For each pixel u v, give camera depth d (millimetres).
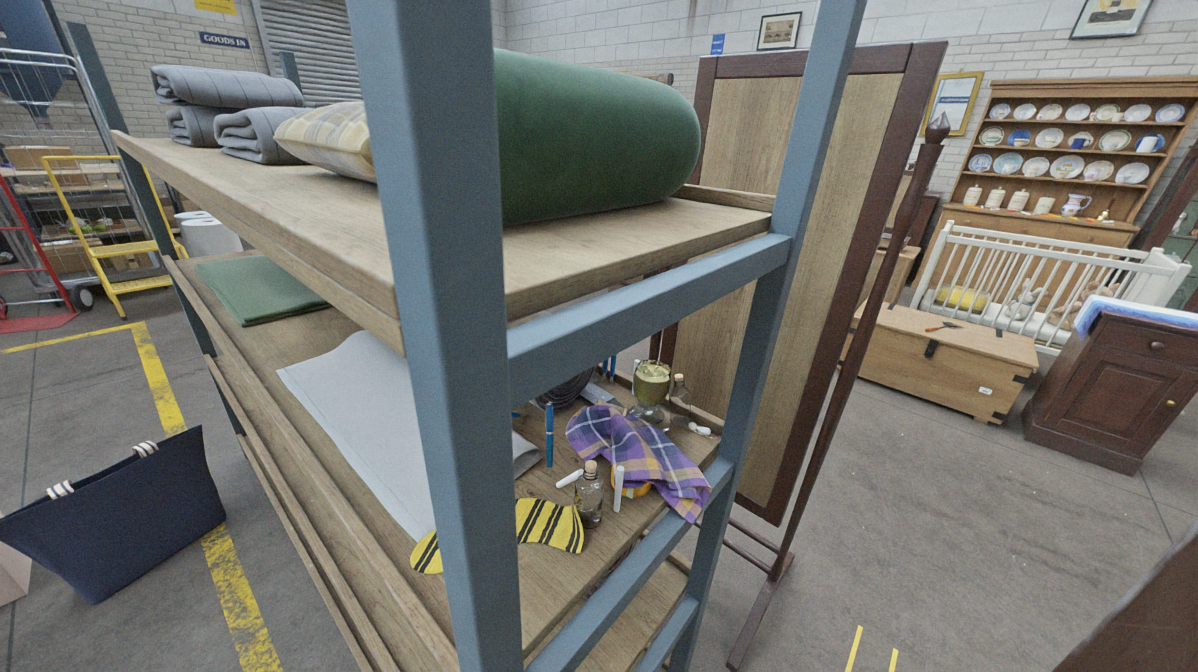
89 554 1282
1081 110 3736
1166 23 3356
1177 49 3358
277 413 731
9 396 2207
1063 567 1589
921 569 1553
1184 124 3336
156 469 1400
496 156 183
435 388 210
